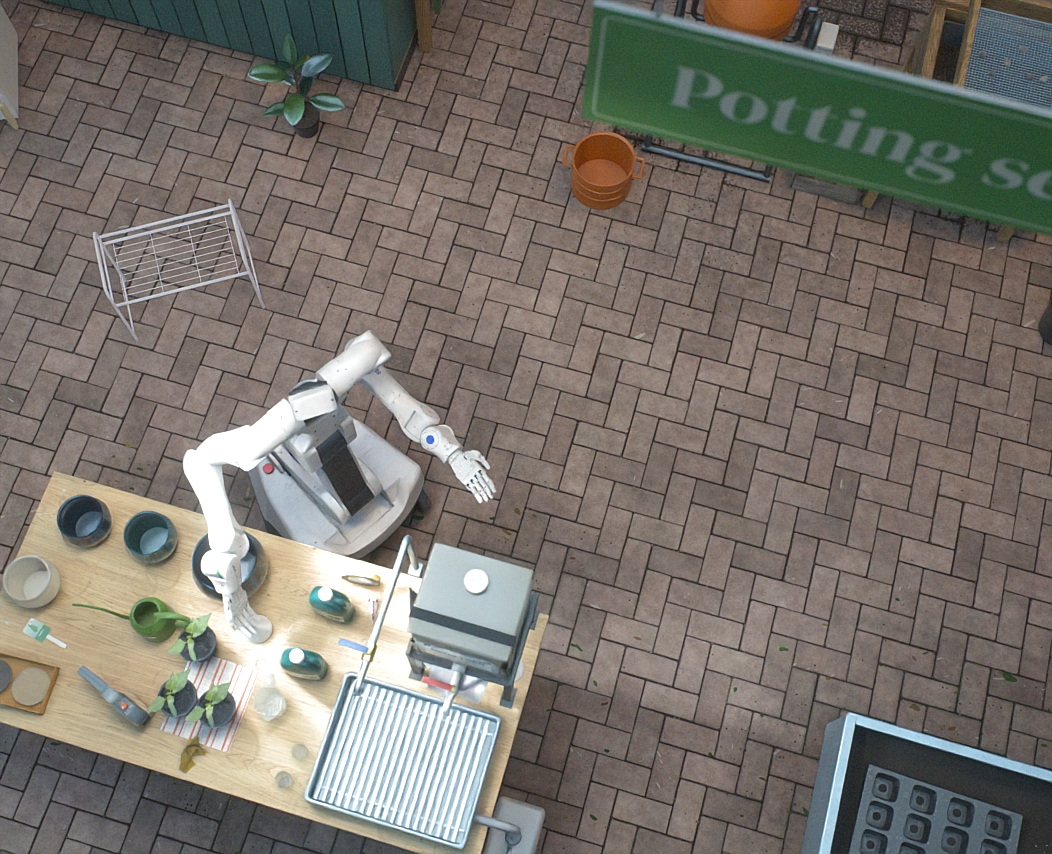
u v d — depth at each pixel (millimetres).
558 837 4542
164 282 5300
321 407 3554
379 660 3899
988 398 5141
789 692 4726
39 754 4633
